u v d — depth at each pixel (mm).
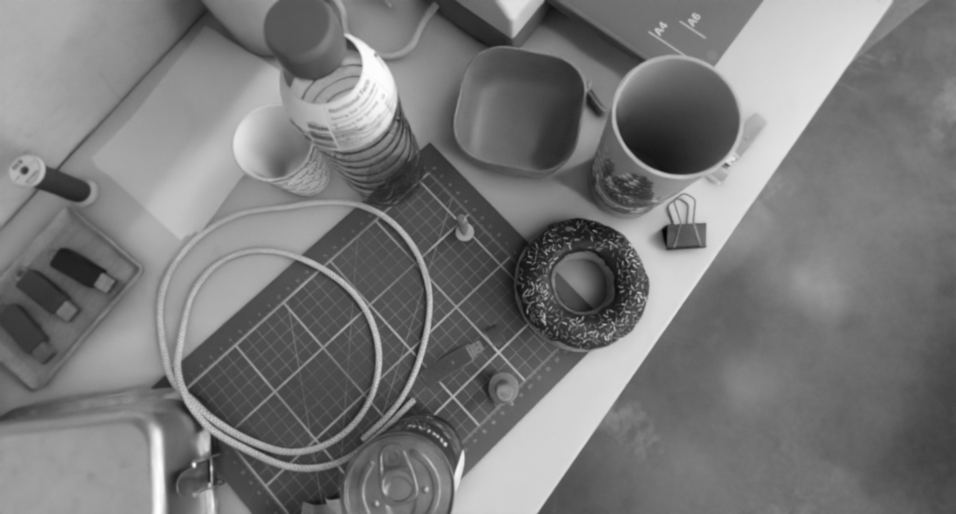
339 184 436
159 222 431
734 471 1095
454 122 396
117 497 333
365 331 412
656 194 344
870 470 1095
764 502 1085
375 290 417
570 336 380
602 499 1087
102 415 343
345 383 405
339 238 425
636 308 383
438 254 422
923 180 1204
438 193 431
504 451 398
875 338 1142
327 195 434
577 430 401
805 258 1173
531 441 399
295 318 414
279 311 415
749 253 1176
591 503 1086
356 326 412
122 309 418
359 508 297
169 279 420
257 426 400
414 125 444
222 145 435
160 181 429
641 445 1105
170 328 415
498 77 437
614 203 396
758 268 1170
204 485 366
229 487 395
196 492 359
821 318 1150
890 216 1189
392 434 304
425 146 438
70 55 394
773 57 454
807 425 1111
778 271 1168
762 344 1141
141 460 336
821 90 448
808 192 1200
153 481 334
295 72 238
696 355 1137
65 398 406
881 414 1114
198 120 439
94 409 369
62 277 420
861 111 1234
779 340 1142
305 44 226
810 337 1143
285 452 391
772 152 439
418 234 425
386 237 425
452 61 455
